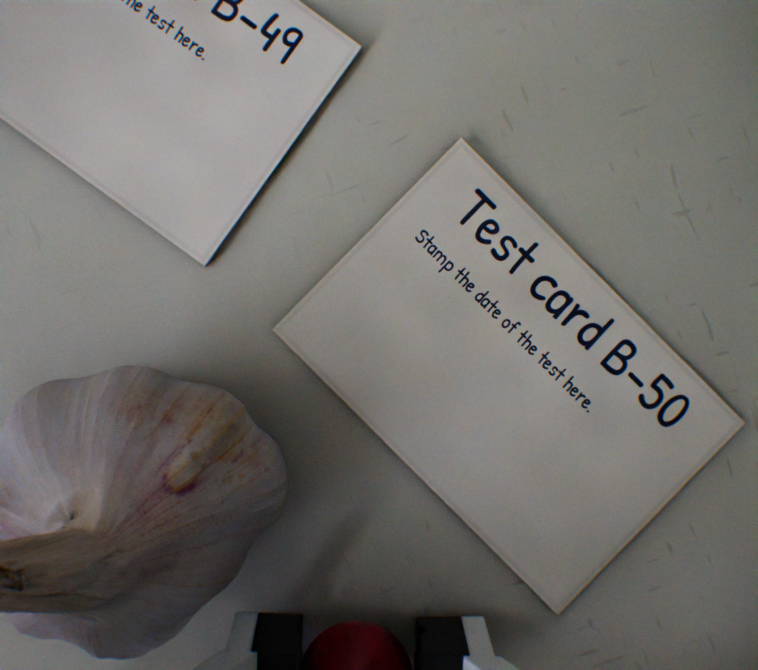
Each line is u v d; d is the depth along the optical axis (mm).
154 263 191
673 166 192
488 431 189
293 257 191
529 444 190
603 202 192
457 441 189
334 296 189
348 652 170
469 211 189
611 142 192
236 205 189
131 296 191
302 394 191
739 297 192
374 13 191
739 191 192
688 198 192
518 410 190
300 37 189
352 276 189
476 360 189
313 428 191
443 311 189
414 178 191
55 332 190
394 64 191
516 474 190
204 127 189
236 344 191
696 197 192
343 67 189
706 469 192
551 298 190
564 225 192
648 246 192
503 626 191
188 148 189
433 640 173
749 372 192
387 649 173
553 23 192
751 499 192
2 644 190
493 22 192
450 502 189
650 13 192
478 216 190
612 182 192
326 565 191
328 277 189
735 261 192
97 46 189
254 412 191
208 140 189
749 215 192
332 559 191
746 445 192
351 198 191
